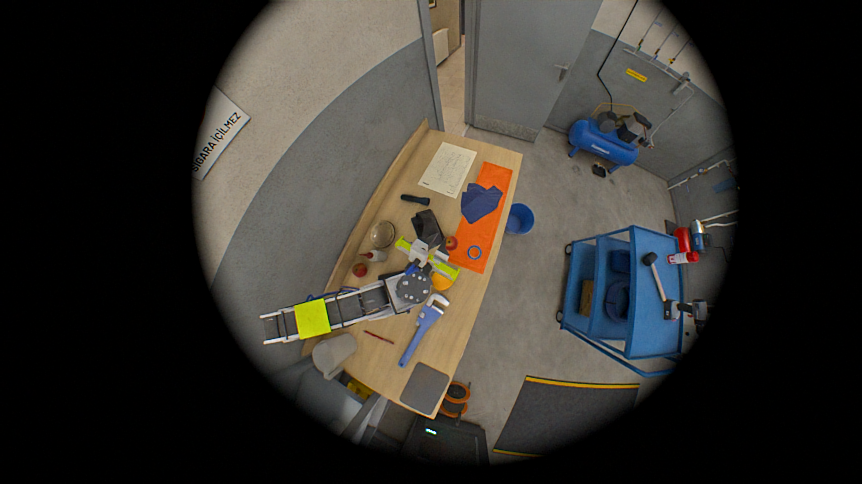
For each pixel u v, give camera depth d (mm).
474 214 677
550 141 2028
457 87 2573
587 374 888
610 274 878
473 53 1258
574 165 1862
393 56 456
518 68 1234
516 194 1687
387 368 417
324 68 272
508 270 1364
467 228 661
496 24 953
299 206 332
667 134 1286
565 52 961
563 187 1724
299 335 182
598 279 853
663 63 804
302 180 325
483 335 1124
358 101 413
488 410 812
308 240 378
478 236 647
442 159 811
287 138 257
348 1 226
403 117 665
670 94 960
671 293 531
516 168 789
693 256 462
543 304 1220
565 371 930
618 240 973
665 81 906
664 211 1562
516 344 1079
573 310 1033
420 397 370
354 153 477
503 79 1382
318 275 432
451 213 690
